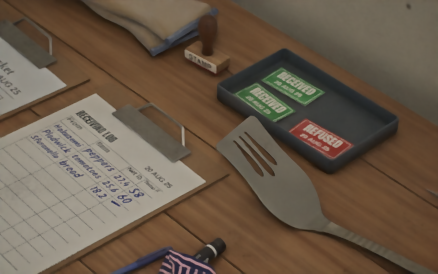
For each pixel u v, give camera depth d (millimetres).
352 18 1700
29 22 1734
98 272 1405
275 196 1465
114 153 1553
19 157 1543
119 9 1745
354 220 1479
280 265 1420
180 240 1447
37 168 1528
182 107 1633
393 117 1598
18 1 1810
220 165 1548
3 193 1493
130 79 1676
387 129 1581
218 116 1621
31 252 1420
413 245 1450
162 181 1516
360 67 1729
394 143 1589
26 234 1441
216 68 1676
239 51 1730
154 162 1542
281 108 1628
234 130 1481
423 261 1431
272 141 1499
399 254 1424
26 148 1556
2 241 1432
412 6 1609
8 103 1623
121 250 1432
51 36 1746
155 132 1581
